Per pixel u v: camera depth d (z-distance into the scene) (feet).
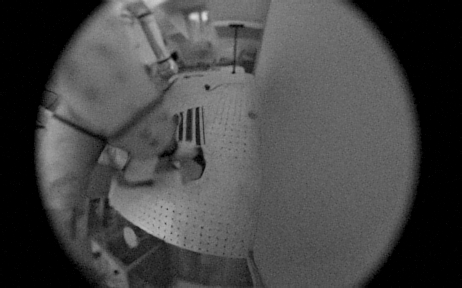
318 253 0.229
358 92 0.169
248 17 3.282
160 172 0.366
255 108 2.252
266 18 1.083
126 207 1.243
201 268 2.383
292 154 0.799
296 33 0.461
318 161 0.469
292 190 0.699
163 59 1.636
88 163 0.179
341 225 0.196
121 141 0.202
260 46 1.948
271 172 1.230
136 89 0.173
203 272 2.285
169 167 0.425
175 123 0.376
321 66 0.353
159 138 0.315
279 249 0.560
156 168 0.388
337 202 0.268
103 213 2.198
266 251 0.736
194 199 1.451
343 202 0.234
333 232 0.219
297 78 0.668
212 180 1.588
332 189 0.322
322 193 0.384
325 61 0.305
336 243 0.172
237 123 2.049
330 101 0.358
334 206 0.277
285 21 0.534
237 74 3.036
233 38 6.239
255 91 2.567
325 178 0.389
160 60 1.620
